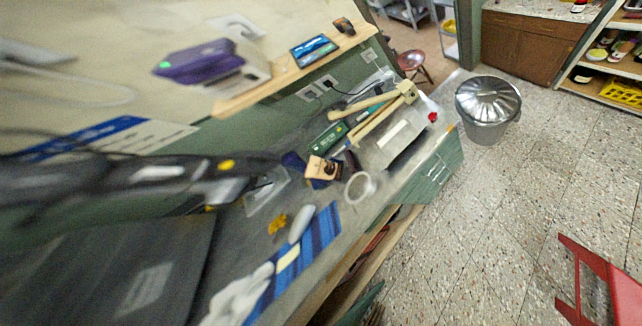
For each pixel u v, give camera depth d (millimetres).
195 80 458
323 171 587
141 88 532
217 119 654
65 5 441
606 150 1266
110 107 524
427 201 1089
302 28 687
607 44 1307
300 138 866
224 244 619
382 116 750
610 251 969
